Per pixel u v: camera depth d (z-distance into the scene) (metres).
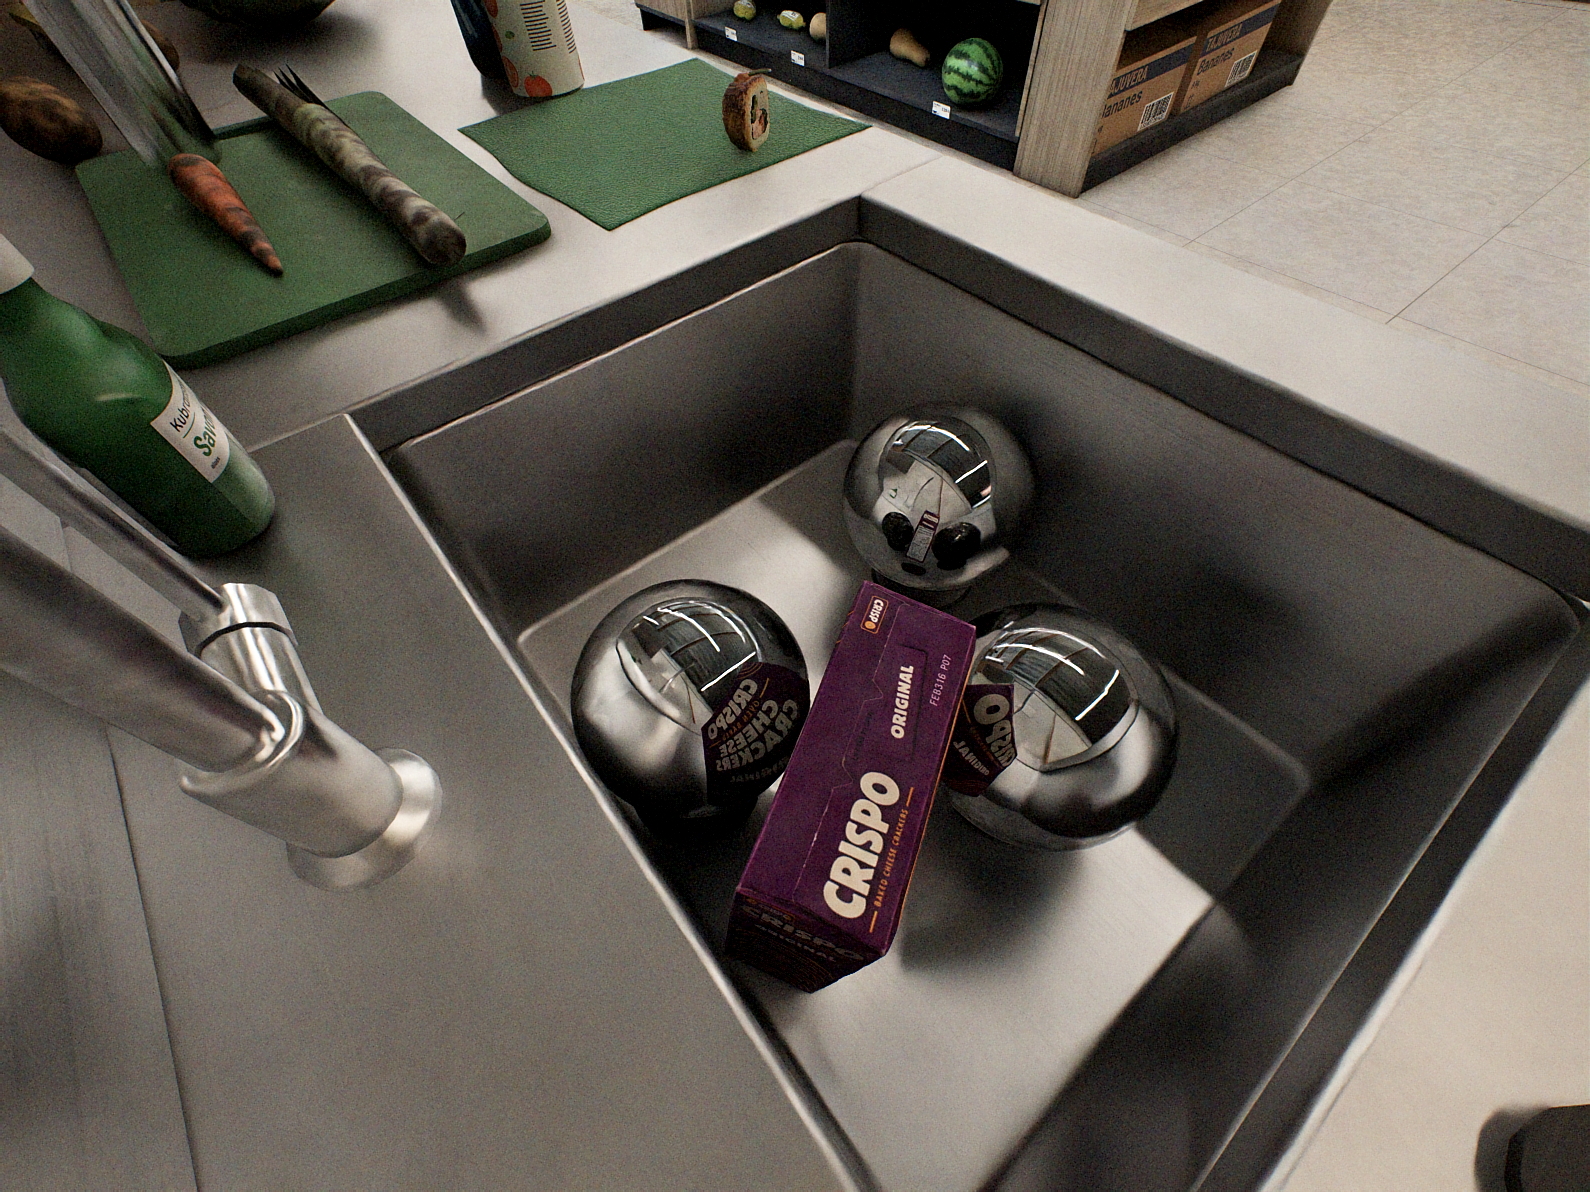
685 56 0.744
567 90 0.677
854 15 2.846
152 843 0.245
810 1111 0.193
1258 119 2.701
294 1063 0.204
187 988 0.217
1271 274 2.038
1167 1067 0.295
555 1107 0.194
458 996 0.212
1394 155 2.459
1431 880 0.234
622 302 0.462
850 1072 0.399
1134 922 0.440
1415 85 2.818
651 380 0.517
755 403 0.606
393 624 0.299
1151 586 0.514
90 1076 0.179
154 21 0.885
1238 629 0.474
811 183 0.547
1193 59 2.391
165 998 0.215
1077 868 0.461
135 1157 0.177
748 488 0.675
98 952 0.204
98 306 0.470
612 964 0.215
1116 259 0.458
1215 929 0.400
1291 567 0.420
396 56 0.777
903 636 0.328
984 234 0.486
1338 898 0.287
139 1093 0.188
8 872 0.194
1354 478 0.367
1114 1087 0.330
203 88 0.730
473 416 0.445
